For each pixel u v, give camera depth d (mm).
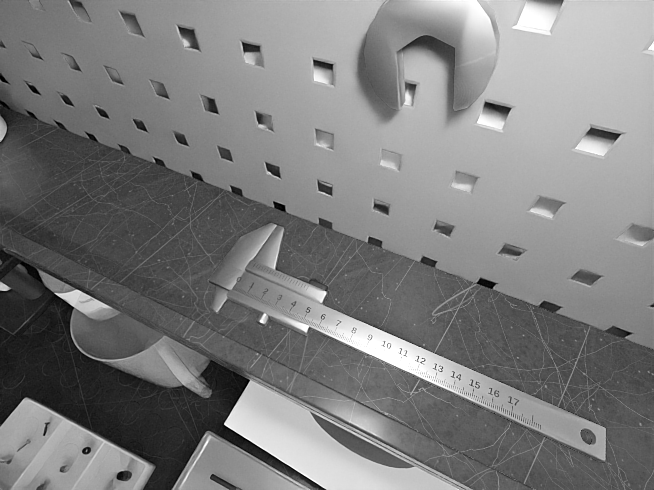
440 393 188
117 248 243
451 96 142
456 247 210
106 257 239
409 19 110
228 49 173
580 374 194
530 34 115
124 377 424
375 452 317
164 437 387
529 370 195
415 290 224
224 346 191
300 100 177
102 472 369
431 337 206
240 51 170
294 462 319
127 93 236
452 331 208
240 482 362
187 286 226
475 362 198
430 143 163
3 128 311
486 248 200
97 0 185
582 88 120
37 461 375
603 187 143
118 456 377
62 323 464
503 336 206
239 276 226
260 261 232
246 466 370
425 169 176
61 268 220
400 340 201
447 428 179
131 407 405
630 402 185
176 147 261
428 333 207
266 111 193
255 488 359
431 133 159
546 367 196
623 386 190
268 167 267
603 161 136
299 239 247
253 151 225
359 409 173
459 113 146
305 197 238
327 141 221
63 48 229
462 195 178
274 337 206
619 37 106
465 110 144
